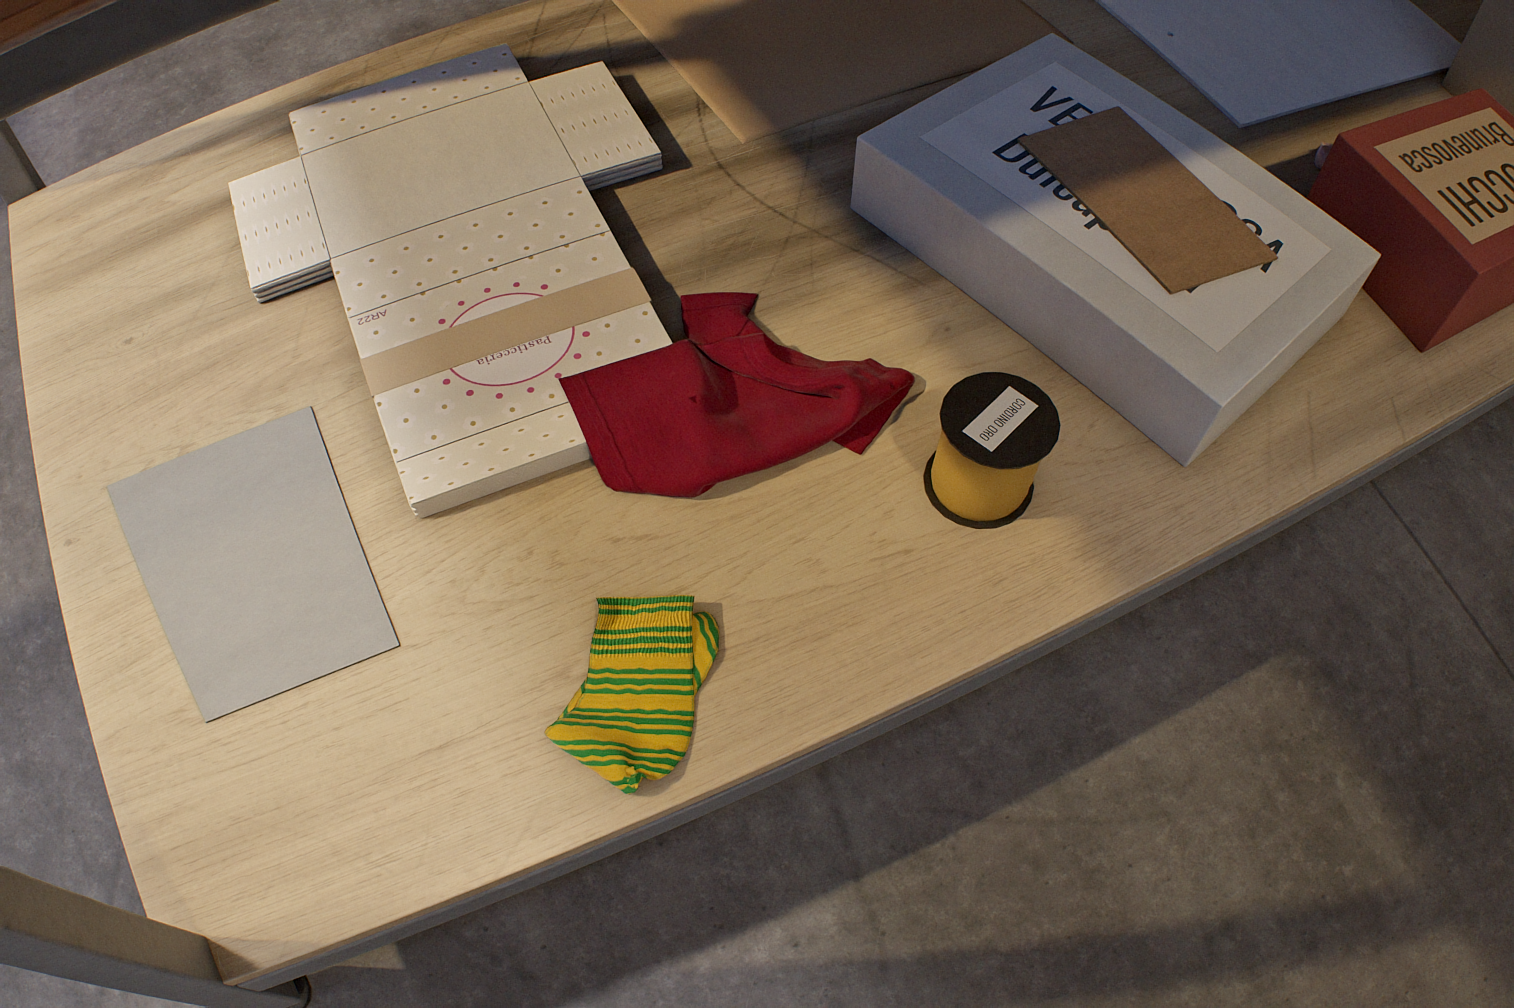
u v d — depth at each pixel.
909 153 0.892
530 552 0.823
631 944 0.855
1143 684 0.954
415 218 0.954
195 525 0.834
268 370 0.907
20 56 0.150
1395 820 0.881
